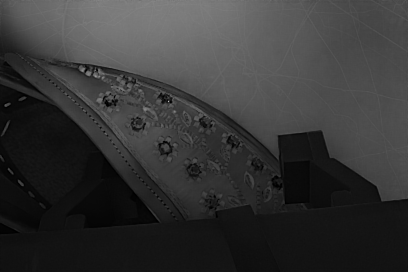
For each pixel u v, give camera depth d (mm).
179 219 202
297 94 292
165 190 202
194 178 206
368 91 290
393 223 163
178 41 291
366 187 186
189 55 292
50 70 206
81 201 196
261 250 154
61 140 238
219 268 158
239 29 289
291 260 157
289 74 291
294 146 208
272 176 220
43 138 238
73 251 167
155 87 224
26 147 241
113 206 211
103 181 204
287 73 291
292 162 202
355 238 160
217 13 288
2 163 246
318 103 292
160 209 201
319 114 293
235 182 211
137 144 203
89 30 292
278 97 292
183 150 207
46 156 242
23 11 292
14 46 295
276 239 163
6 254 168
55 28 293
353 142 294
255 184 215
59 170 245
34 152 242
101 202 205
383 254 155
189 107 221
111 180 205
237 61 291
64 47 294
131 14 290
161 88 224
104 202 207
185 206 203
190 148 208
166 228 171
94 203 202
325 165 198
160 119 209
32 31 293
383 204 170
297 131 294
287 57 290
